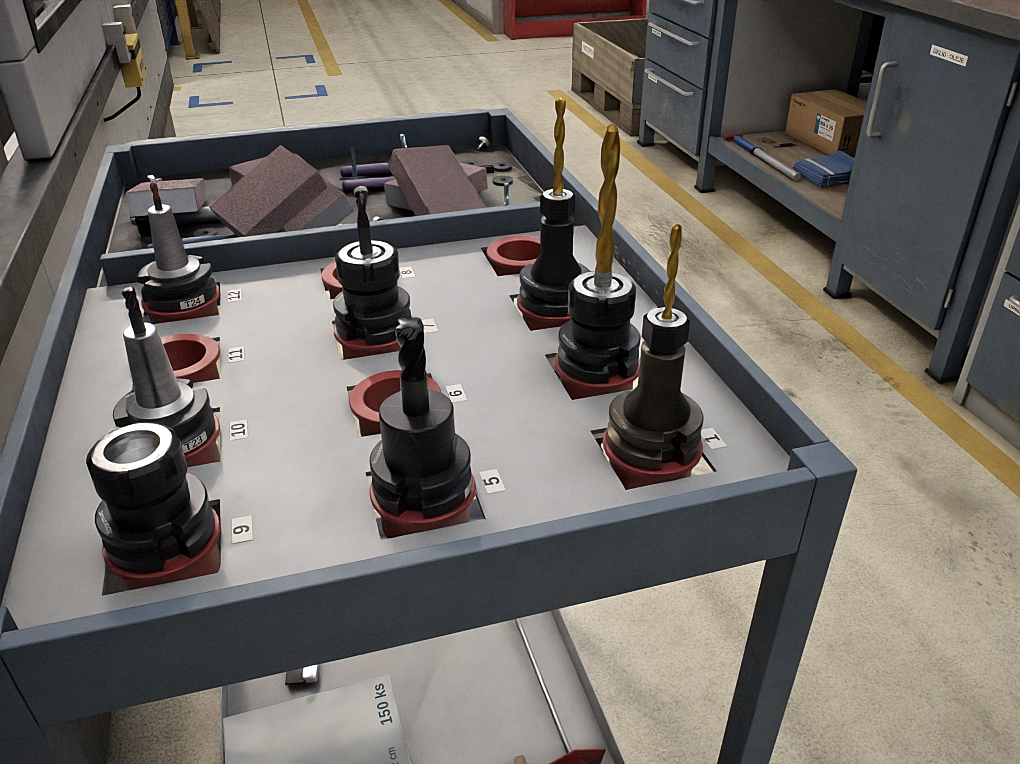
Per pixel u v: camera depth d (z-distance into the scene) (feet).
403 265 2.683
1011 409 6.204
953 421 6.608
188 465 1.883
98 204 2.904
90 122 4.567
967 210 6.383
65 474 1.840
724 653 4.797
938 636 4.880
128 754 4.277
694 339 2.256
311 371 2.178
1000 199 6.142
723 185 10.792
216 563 1.690
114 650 1.408
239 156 3.541
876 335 7.702
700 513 1.642
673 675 4.677
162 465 1.503
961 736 4.341
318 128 3.572
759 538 1.738
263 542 1.668
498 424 1.988
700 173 10.525
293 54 16.798
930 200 6.741
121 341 2.305
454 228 2.804
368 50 17.027
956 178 6.437
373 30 18.615
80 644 1.380
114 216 3.145
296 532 1.691
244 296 2.517
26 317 3.702
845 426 6.564
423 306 2.461
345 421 1.999
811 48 9.933
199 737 4.361
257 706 4.002
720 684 4.625
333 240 2.707
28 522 1.714
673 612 5.047
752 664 2.095
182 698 4.556
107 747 4.125
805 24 9.744
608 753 3.798
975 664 4.713
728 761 2.331
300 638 1.517
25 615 1.513
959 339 6.839
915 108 6.730
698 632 4.922
